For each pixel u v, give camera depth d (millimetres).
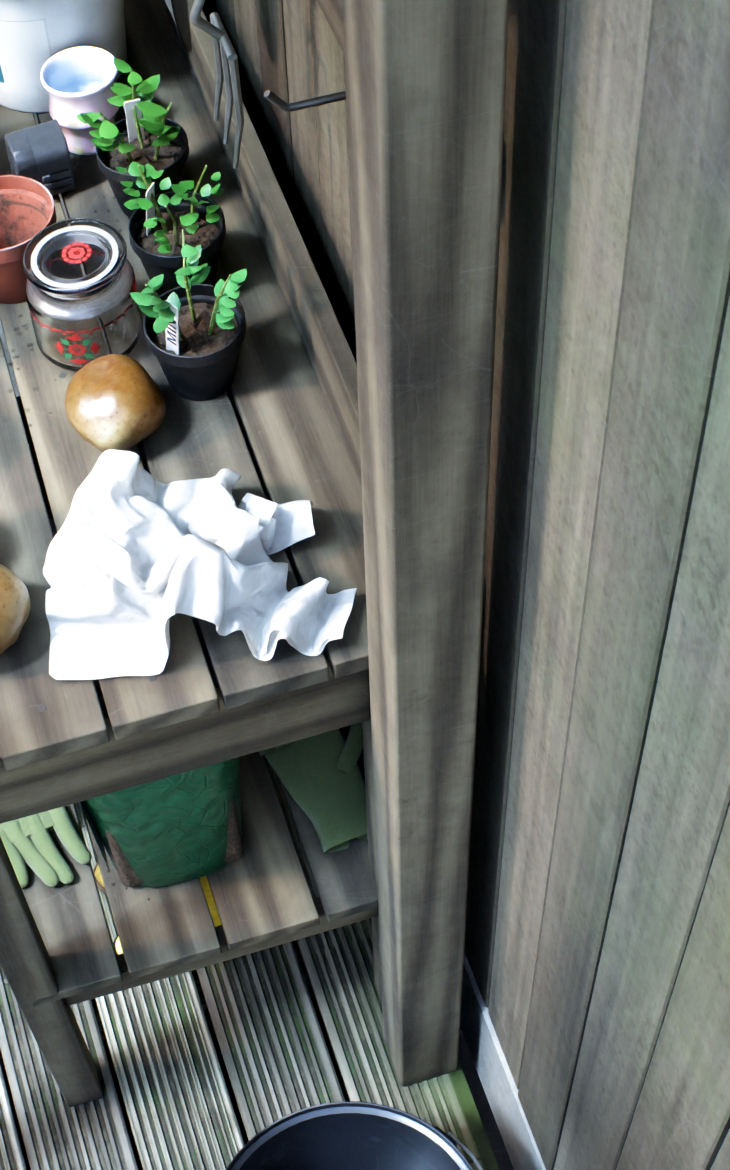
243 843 1956
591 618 1196
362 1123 1872
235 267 1771
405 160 985
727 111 772
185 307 1664
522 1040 1851
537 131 1036
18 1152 2084
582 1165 1709
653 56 834
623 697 1172
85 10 1819
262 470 1626
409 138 973
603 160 946
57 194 1840
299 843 2310
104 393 1590
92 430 1594
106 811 1768
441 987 1910
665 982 1253
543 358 1151
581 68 937
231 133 1784
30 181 1727
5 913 1696
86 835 2324
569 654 1282
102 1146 2087
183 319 1649
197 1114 2108
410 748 1489
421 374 1130
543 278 1105
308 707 1594
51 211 1698
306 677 1510
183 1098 2120
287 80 1702
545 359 1148
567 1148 1761
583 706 1274
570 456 1152
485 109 973
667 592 1033
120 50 1917
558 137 1004
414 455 1191
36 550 1582
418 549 1275
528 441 1237
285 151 1794
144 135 1795
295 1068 2139
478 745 1672
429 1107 2110
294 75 1659
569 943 1512
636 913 1282
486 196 1025
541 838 1521
